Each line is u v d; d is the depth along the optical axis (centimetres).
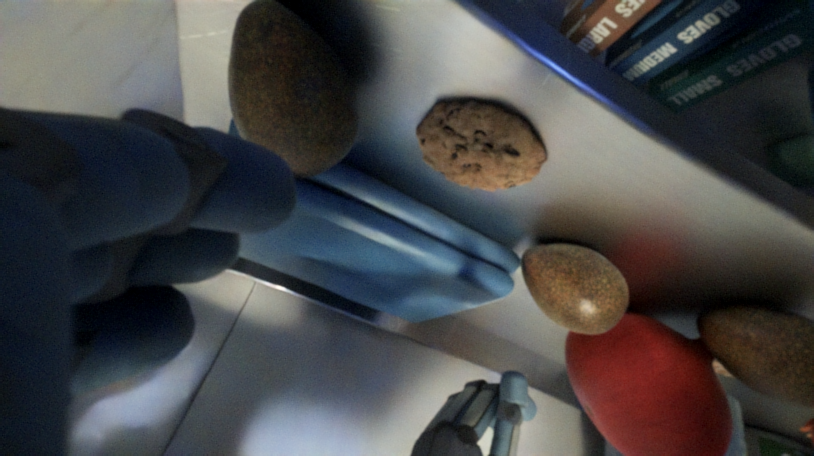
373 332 66.0
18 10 59.2
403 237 37.3
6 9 58.7
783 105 94.5
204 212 6.0
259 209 6.5
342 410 60.7
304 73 23.2
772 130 100.1
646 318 45.6
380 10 23.7
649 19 77.2
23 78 56.9
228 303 58.3
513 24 23.3
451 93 27.4
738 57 74.6
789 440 75.5
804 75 88.4
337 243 40.0
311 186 35.3
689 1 71.6
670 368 40.5
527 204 36.2
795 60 86.3
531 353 76.6
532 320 62.4
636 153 27.9
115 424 50.4
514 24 23.4
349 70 28.1
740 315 39.2
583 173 30.9
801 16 68.2
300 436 57.5
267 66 22.9
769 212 29.9
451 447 24.9
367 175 38.1
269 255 48.7
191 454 52.3
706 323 41.1
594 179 31.1
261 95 23.2
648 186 30.4
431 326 69.2
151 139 5.0
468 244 40.8
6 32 57.9
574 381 47.0
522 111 27.2
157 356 7.3
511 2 23.8
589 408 46.1
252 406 56.1
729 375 53.8
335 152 25.9
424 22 23.5
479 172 31.9
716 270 37.7
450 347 69.6
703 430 39.5
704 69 77.5
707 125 102.3
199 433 53.1
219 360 56.0
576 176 31.3
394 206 38.1
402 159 35.3
